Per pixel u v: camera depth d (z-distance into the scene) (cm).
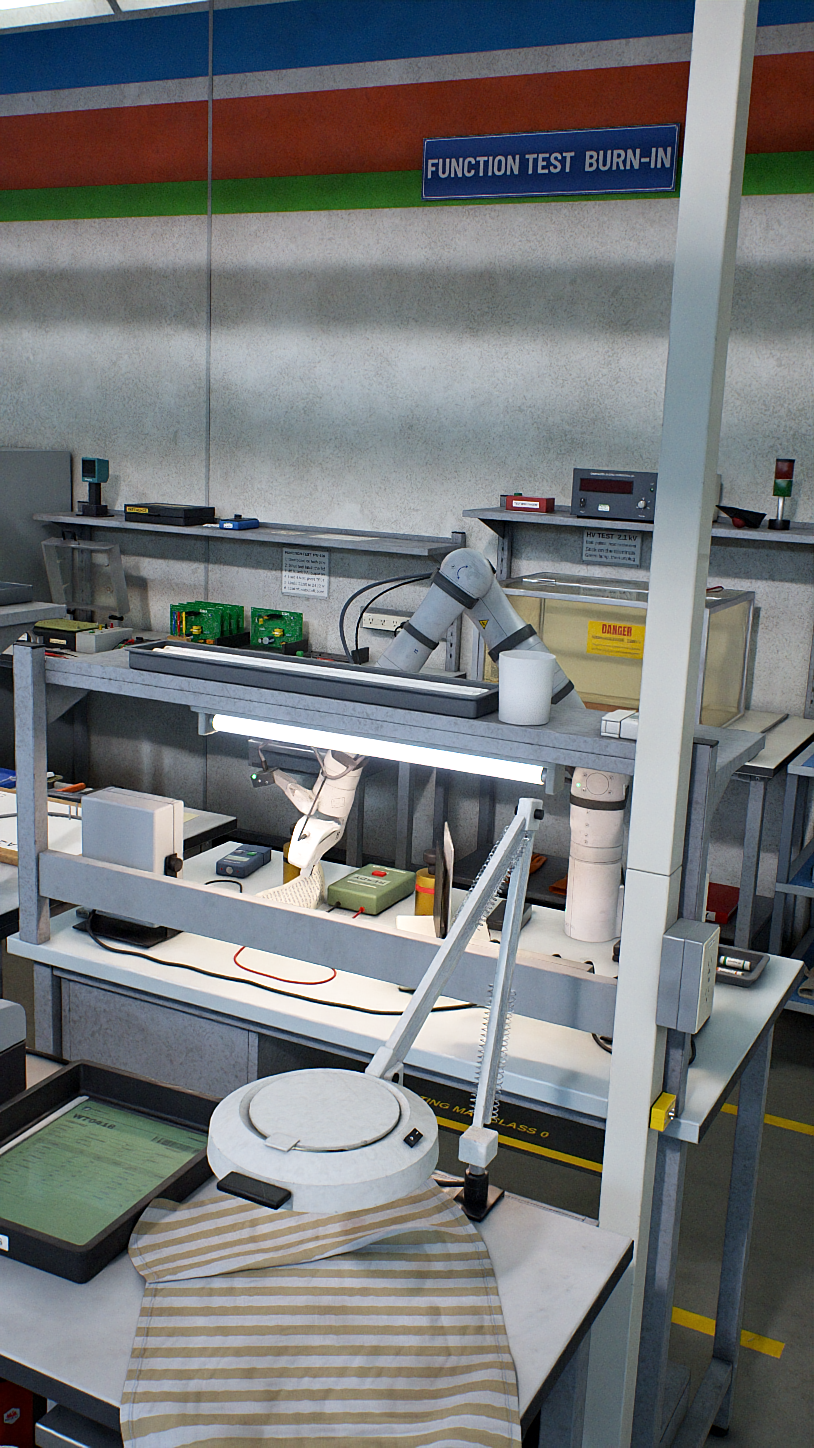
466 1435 118.3
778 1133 354.2
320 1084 122.9
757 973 220.6
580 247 445.8
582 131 437.6
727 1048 197.6
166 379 529.7
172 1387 123.8
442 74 457.0
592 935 236.2
